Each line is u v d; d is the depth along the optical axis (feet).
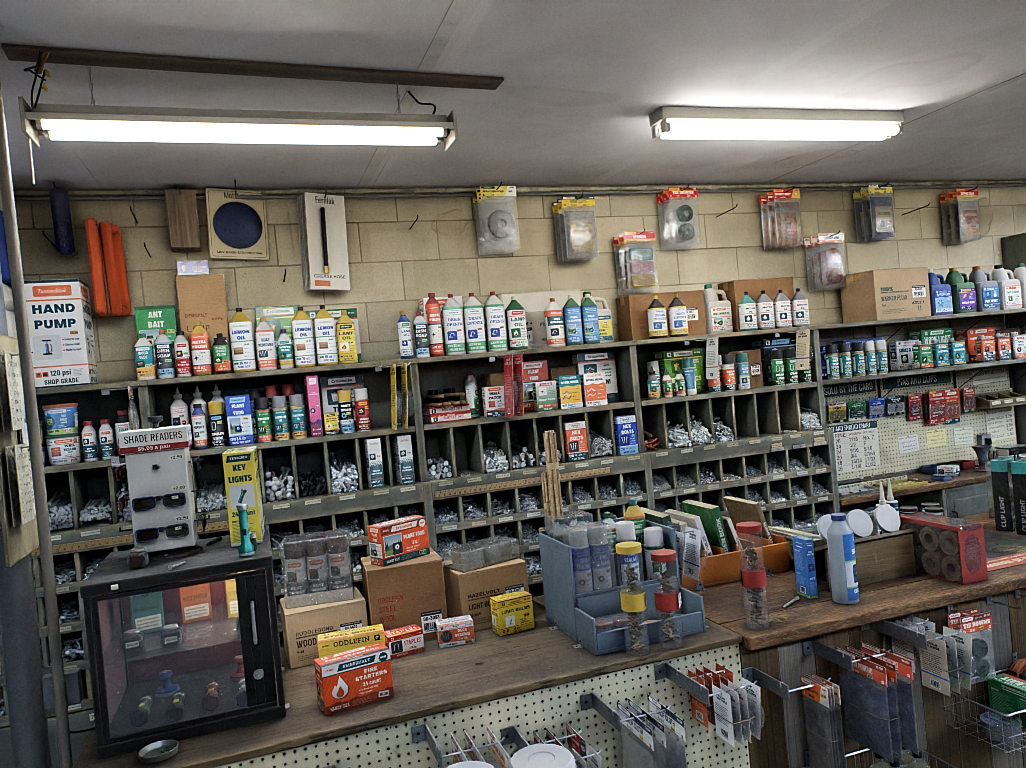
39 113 7.218
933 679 7.947
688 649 7.600
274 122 7.881
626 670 7.433
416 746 6.773
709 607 8.755
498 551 8.980
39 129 7.448
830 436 14.607
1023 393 17.516
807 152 13.467
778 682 7.579
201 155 10.588
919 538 9.318
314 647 8.123
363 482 12.843
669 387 13.752
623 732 7.181
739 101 10.407
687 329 13.873
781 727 8.091
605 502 13.096
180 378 11.107
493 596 8.762
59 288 10.650
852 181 16.236
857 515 9.266
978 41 9.134
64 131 7.586
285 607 8.303
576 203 13.878
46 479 11.251
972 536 8.808
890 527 9.326
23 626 7.447
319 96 8.860
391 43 7.667
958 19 8.440
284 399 11.676
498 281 13.838
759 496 14.405
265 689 6.819
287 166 11.436
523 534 12.892
